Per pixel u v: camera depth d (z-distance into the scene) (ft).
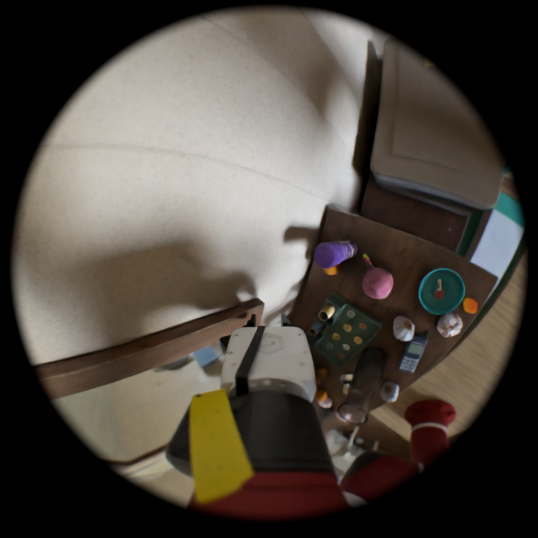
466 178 0.571
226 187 0.604
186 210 0.528
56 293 0.236
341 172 1.276
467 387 0.550
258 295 1.124
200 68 0.266
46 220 0.170
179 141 0.386
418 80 0.490
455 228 1.027
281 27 0.258
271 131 0.606
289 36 0.311
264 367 0.396
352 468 0.531
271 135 0.619
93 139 0.194
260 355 0.452
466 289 0.547
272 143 0.647
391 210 1.588
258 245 0.904
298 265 1.381
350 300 1.239
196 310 0.761
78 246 0.276
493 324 0.475
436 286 0.705
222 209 0.640
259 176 0.694
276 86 0.477
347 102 0.874
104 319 0.402
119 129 0.235
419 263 0.799
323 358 1.518
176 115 0.328
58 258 0.228
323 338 1.477
